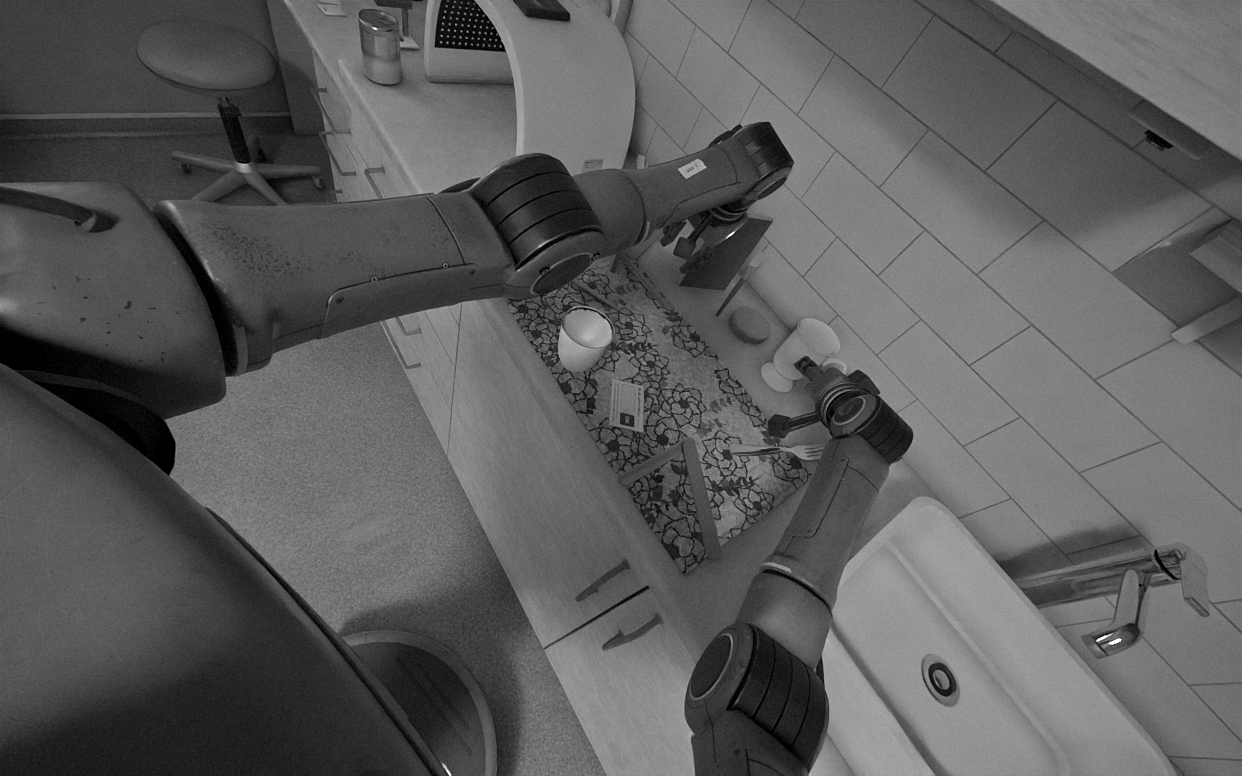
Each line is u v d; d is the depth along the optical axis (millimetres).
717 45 922
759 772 295
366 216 273
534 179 349
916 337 801
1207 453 580
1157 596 658
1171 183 537
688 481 707
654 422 747
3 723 74
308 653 95
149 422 187
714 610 616
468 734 973
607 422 720
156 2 1631
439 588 1335
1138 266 577
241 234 225
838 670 509
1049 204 622
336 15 1413
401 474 1473
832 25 756
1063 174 603
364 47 972
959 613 685
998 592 639
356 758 86
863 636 636
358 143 1139
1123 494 653
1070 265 624
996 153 648
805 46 797
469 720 986
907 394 841
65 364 180
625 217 411
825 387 624
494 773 956
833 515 465
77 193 198
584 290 855
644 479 685
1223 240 446
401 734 117
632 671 805
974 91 646
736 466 750
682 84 1013
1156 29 325
